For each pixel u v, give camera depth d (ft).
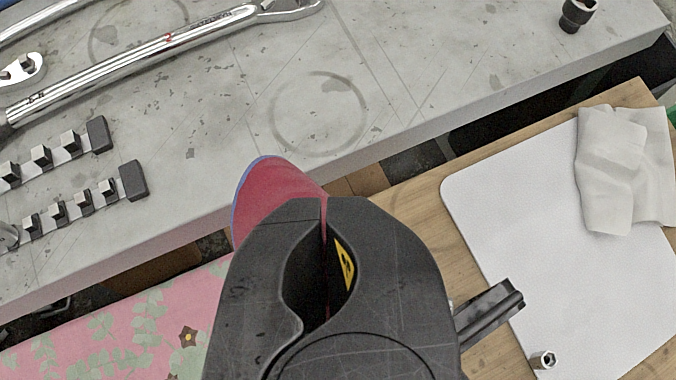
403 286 0.448
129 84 1.383
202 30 1.373
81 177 1.275
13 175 1.217
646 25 1.539
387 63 1.426
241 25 1.417
